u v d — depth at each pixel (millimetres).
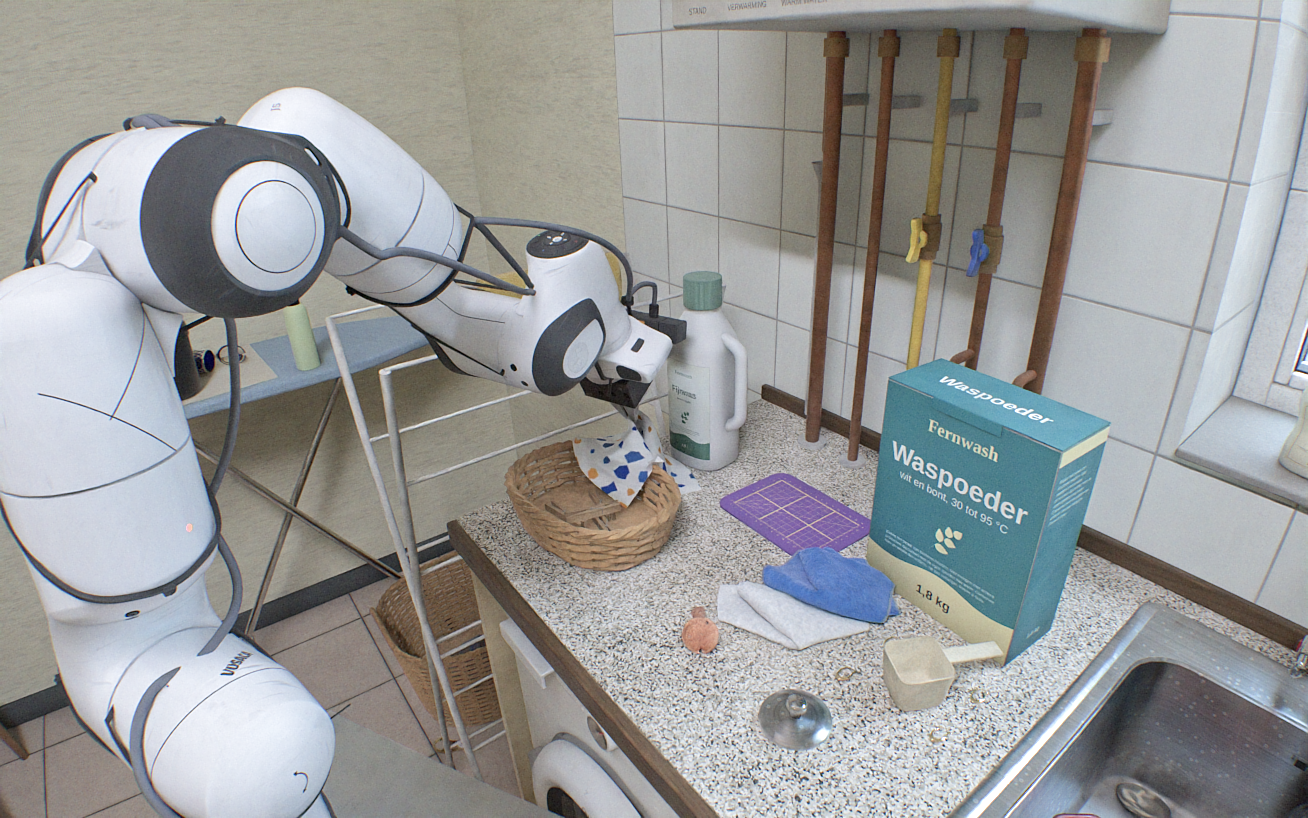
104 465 344
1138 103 661
